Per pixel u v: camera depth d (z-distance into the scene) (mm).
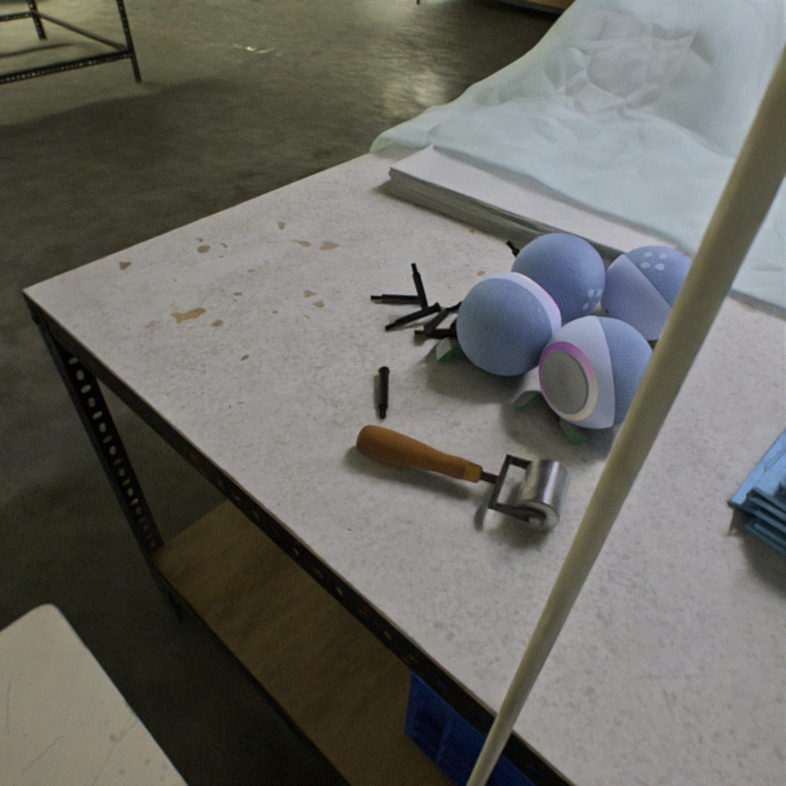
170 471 1472
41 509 1381
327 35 4406
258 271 737
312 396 582
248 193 2551
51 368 1726
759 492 472
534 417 570
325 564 457
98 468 1471
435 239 806
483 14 5033
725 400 596
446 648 409
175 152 2831
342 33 4459
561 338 525
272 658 956
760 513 476
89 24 4423
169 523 1365
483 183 842
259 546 1101
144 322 657
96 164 2711
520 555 463
